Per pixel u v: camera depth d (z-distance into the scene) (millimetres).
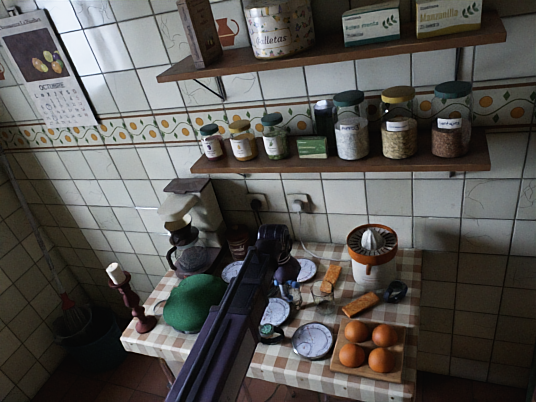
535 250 1263
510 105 1037
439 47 832
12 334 2047
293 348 1164
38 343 2185
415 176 1248
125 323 2479
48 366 2246
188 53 1258
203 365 723
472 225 1285
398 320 1182
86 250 2171
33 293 2149
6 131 1792
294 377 1118
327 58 922
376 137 1177
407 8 984
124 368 2196
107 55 1365
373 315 1216
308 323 1225
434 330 1634
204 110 1366
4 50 1508
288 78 1196
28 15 1363
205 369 715
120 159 1652
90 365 2167
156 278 2103
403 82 1092
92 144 1654
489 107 1057
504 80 1008
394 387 1020
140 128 1513
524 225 1225
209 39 1080
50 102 1573
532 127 1051
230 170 1222
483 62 999
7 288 2019
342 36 1029
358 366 1074
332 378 1077
